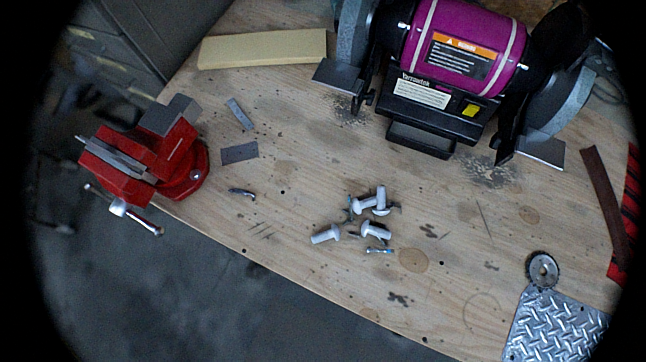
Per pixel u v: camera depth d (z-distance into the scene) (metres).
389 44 0.435
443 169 0.519
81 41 0.580
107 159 0.382
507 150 0.407
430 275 0.462
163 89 0.605
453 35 0.371
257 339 1.206
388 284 0.461
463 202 0.498
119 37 0.474
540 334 0.420
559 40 0.345
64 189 1.477
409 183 0.513
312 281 0.467
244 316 1.241
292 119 0.565
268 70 0.606
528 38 0.368
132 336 1.219
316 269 0.473
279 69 0.605
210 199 0.519
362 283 0.463
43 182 1.500
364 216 0.498
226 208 0.512
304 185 0.520
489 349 0.420
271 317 1.234
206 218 0.508
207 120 0.572
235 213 0.508
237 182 0.527
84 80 1.733
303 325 1.219
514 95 0.457
